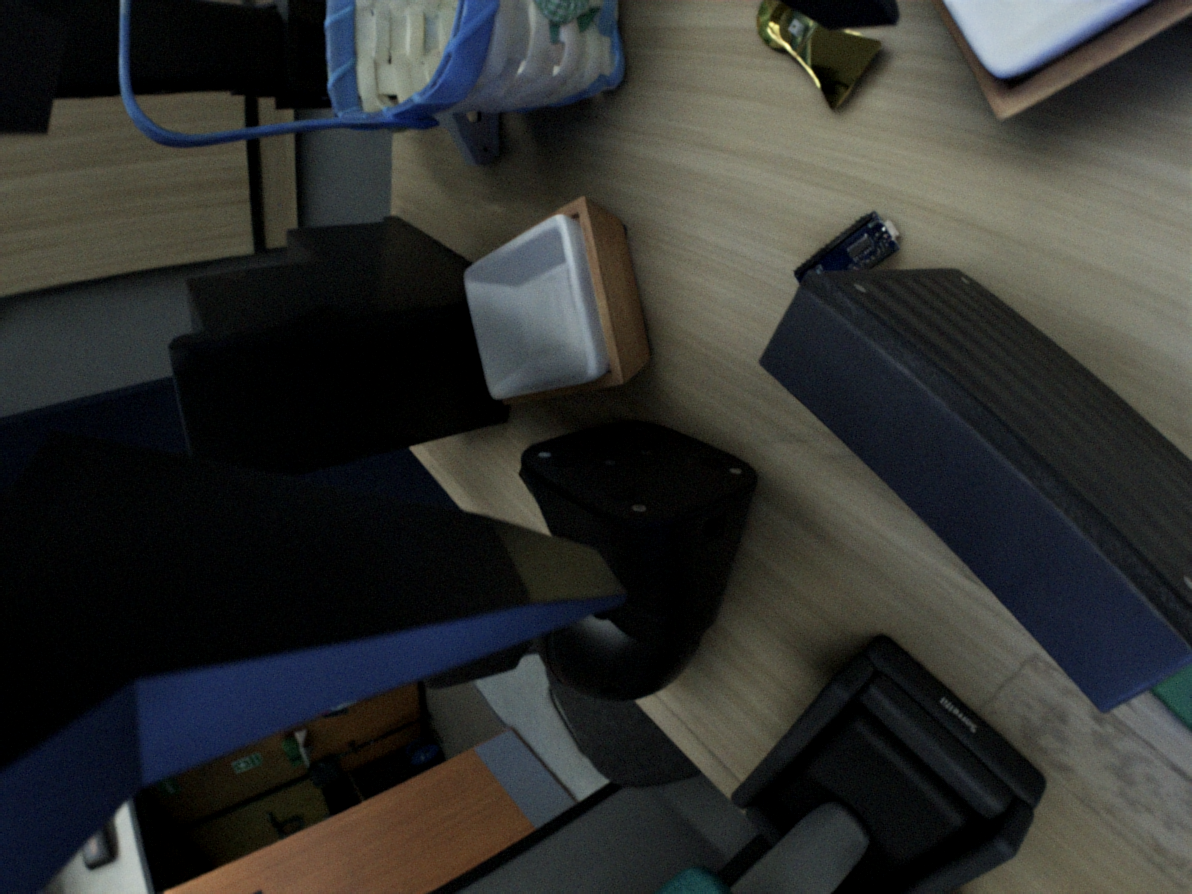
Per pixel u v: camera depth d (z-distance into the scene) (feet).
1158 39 0.373
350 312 1.127
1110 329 0.493
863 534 0.815
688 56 0.808
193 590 0.177
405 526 0.243
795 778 0.876
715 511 0.829
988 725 0.705
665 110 0.878
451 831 8.643
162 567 0.181
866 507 0.801
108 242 3.351
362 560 0.216
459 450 1.843
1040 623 0.331
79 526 0.184
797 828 0.768
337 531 0.227
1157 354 0.461
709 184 0.860
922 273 0.527
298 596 0.190
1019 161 0.516
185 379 0.959
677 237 0.944
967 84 0.529
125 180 3.220
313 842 8.195
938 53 0.541
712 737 1.216
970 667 0.715
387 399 1.270
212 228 3.757
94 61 0.701
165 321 4.096
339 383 1.173
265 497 0.234
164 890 7.657
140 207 3.371
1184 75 0.368
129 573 0.173
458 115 1.161
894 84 0.594
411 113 0.776
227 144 3.509
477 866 4.440
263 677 0.166
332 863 7.927
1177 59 0.367
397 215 1.785
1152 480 0.372
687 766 3.971
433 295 1.259
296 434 1.175
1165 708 0.509
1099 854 0.588
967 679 0.722
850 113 0.651
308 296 1.163
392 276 1.320
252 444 1.121
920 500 0.387
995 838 0.570
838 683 0.727
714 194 0.859
